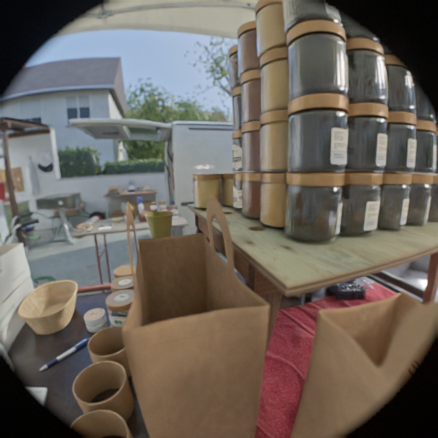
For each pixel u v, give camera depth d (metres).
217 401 0.232
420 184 0.349
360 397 0.137
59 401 0.342
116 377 0.382
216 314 0.200
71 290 0.730
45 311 0.622
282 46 0.307
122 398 0.320
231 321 0.206
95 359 0.388
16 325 0.516
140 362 0.184
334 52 0.234
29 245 3.615
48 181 4.770
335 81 0.243
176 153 2.705
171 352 0.196
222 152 2.867
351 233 0.325
